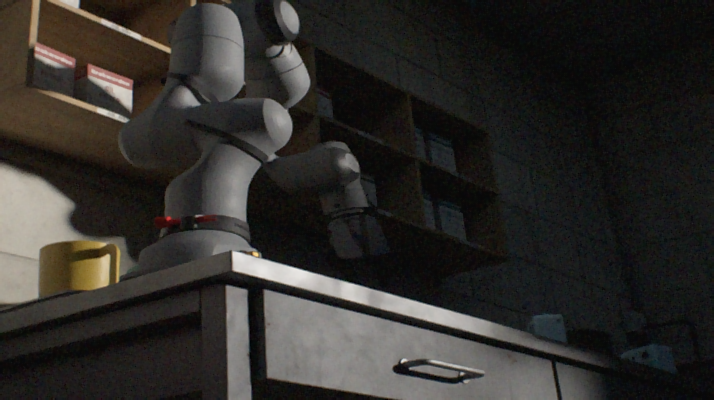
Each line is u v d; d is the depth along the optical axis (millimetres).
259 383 1346
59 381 1506
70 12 1960
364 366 1454
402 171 2687
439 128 2993
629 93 4181
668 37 4075
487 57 3736
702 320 3674
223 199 1564
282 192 2102
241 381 1290
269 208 2393
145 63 2153
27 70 1819
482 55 3711
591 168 4050
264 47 1874
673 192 3916
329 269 2582
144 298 1400
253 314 1362
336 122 2470
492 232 2900
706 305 3686
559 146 3905
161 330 1424
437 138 2926
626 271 3910
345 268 2124
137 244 2140
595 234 3841
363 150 2613
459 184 2855
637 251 3910
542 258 3452
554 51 4101
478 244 2912
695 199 3855
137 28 2315
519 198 3496
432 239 2650
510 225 3375
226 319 1313
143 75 2200
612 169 4099
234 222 1548
